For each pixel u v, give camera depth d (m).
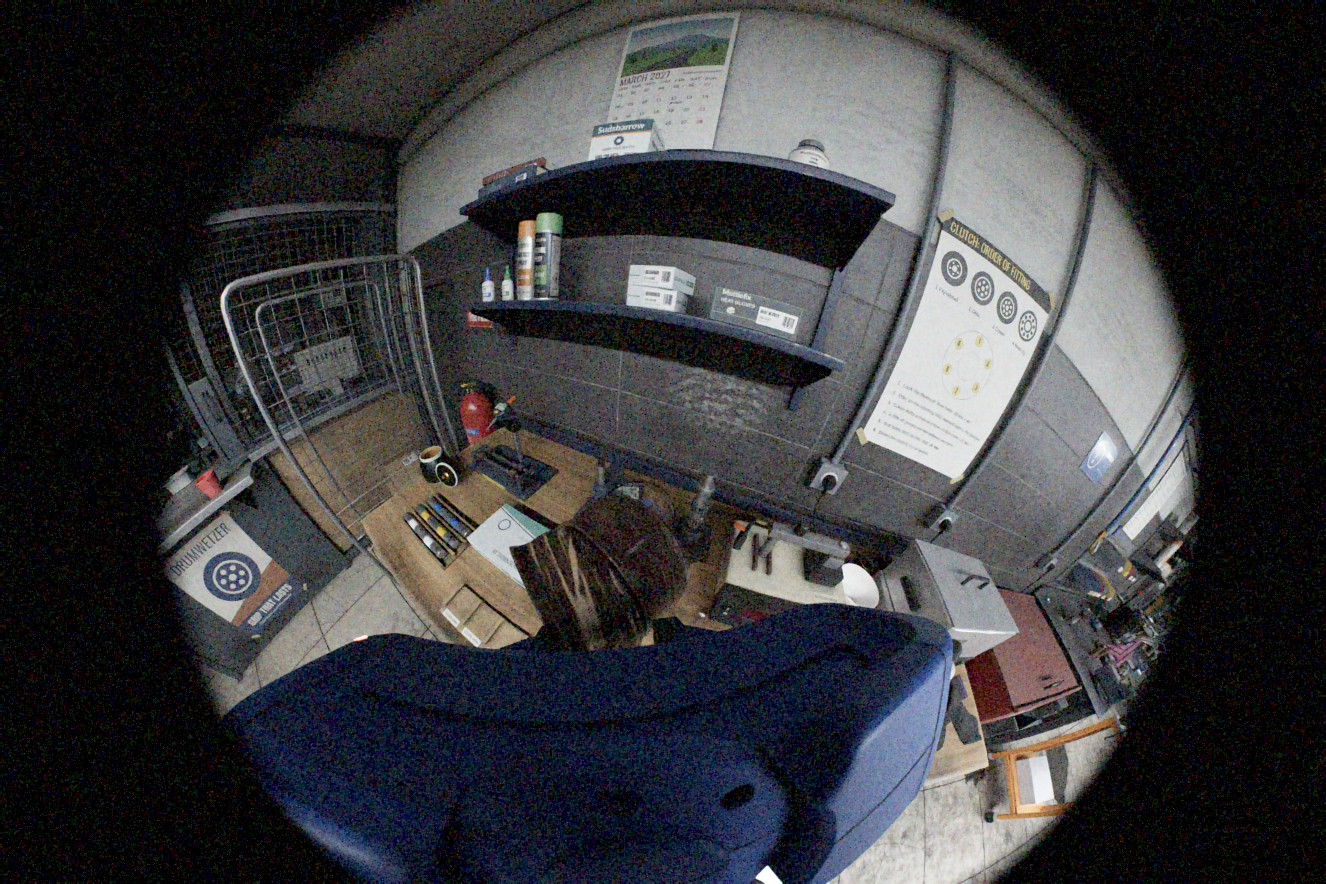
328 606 0.486
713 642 0.071
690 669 0.056
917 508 0.551
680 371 0.608
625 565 0.116
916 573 0.366
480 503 0.564
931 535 0.570
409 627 0.702
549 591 0.090
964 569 0.329
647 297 0.387
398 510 0.448
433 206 0.480
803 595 0.413
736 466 0.701
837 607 0.076
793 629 0.071
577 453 0.842
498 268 0.584
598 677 0.051
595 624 0.091
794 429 0.586
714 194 0.316
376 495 0.975
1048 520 0.313
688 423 0.680
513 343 0.710
